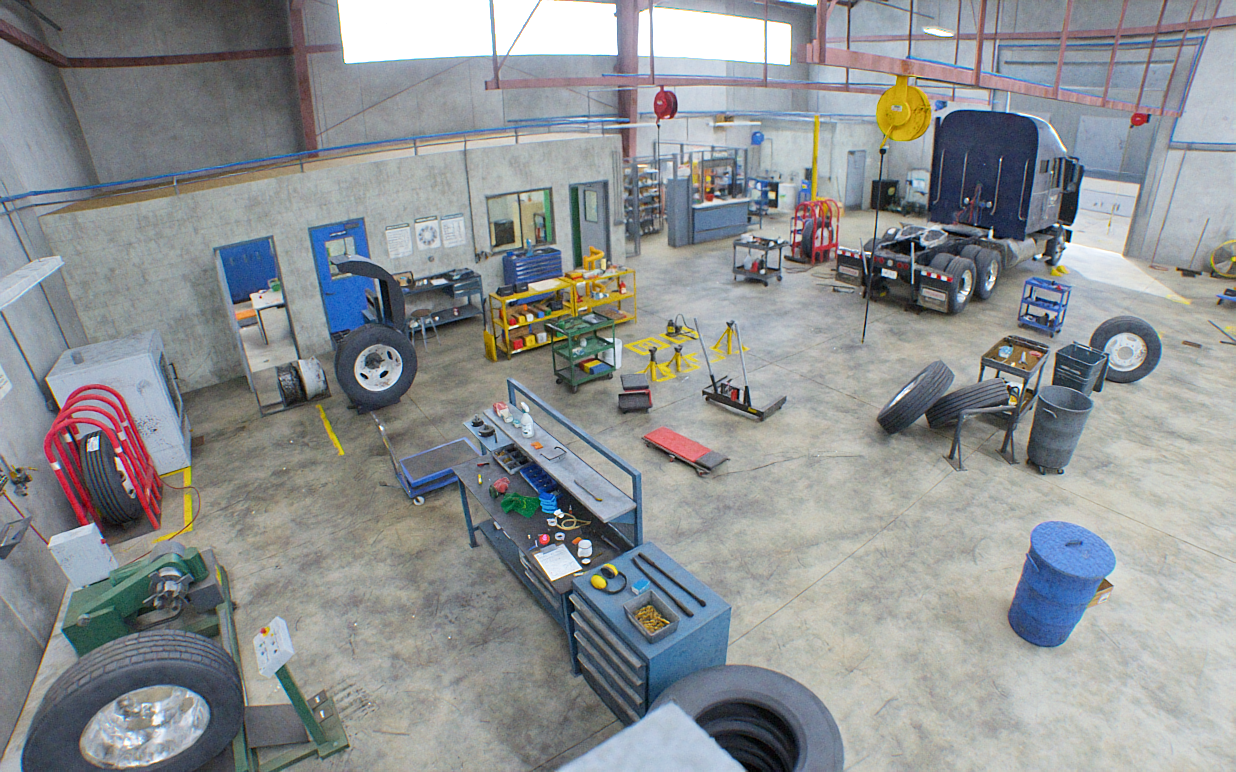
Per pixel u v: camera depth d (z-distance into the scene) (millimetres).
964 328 9816
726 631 3375
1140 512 5101
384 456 6666
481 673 3995
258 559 5006
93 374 5451
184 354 8154
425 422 7383
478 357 9216
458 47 14042
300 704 3154
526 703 3768
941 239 10495
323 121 12796
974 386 6067
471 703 3755
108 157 10323
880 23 18861
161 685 2730
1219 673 3490
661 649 3036
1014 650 3862
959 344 9175
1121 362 7533
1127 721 3243
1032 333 9549
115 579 3854
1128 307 10782
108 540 5120
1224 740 3101
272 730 3321
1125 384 7646
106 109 10052
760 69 20397
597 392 8025
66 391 5332
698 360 8875
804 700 2804
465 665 4056
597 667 3606
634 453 6646
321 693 3567
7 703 3383
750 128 20991
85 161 9594
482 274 10944
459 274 9980
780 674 2990
